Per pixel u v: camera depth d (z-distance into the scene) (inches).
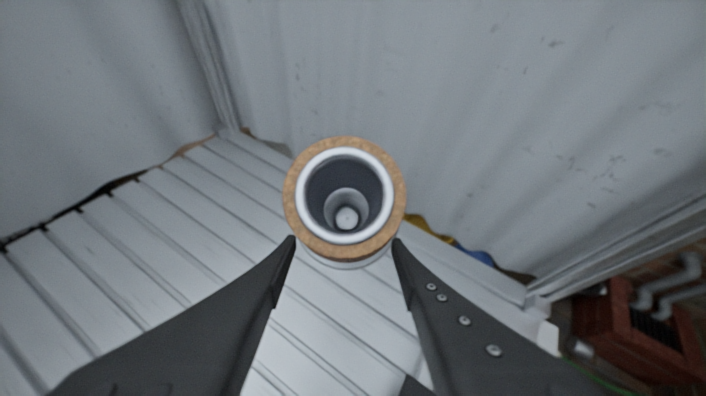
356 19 13.49
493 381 2.39
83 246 16.31
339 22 14.09
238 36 18.10
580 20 8.93
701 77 8.66
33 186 15.99
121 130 18.34
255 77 20.33
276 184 21.60
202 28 18.54
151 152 20.59
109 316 13.95
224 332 2.75
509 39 10.80
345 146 3.49
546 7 9.63
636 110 9.94
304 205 3.38
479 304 16.71
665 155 10.02
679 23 7.93
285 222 19.76
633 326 43.36
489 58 11.43
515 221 16.20
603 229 13.67
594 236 14.25
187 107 21.67
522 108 11.54
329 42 14.97
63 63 14.57
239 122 25.90
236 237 17.92
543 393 2.31
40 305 13.94
